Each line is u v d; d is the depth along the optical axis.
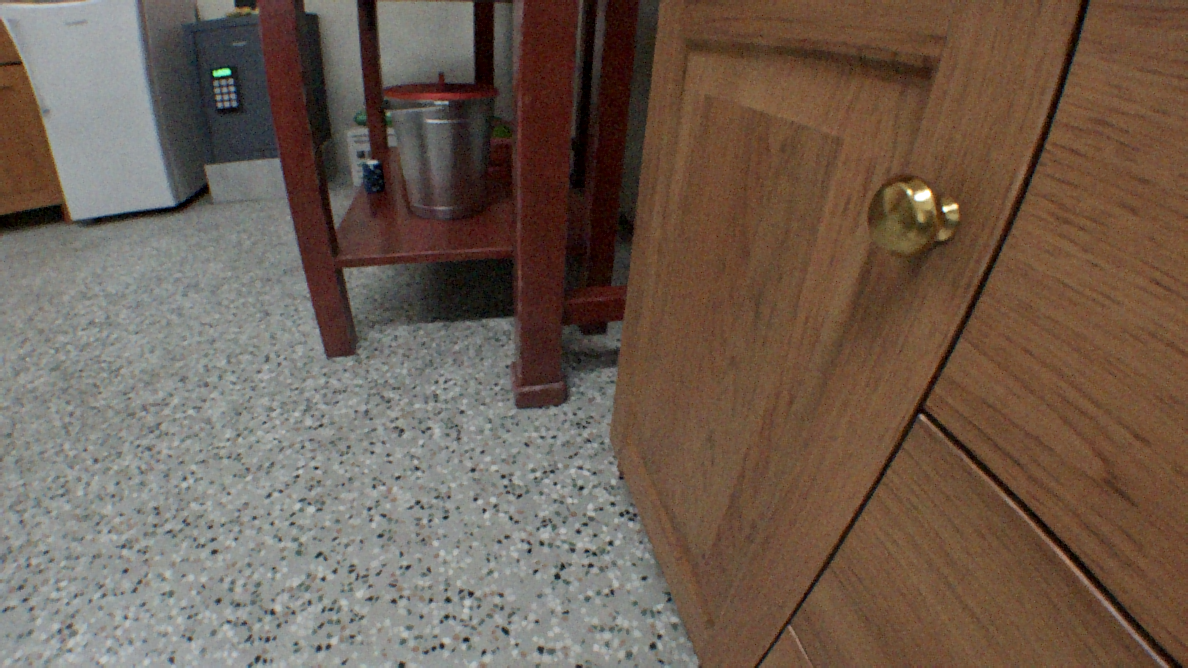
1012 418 0.169
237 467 0.714
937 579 0.204
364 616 0.550
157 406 0.802
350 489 0.707
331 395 0.879
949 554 0.198
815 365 0.293
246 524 0.632
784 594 0.326
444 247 0.940
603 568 0.638
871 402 0.242
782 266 0.307
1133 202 0.119
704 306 0.415
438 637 0.540
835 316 0.273
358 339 1.037
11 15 1.071
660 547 0.564
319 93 1.868
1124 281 0.126
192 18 1.591
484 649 0.535
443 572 0.612
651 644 0.555
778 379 0.324
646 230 0.525
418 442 0.802
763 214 0.321
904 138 0.214
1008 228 0.168
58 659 0.418
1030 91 0.146
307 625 0.529
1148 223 0.116
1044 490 0.156
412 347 1.028
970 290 0.183
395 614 0.557
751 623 0.371
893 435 0.229
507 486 0.742
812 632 0.296
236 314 1.084
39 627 0.441
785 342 0.312
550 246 0.739
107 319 1.022
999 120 0.161
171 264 1.286
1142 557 0.120
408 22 1.928
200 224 1.555
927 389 0.211
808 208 0.278
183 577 0.547
